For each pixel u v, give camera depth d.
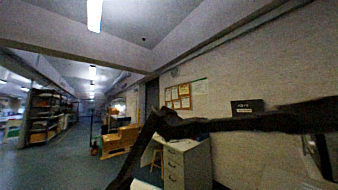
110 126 4.617
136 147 0.251
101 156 2.409
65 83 6.255
